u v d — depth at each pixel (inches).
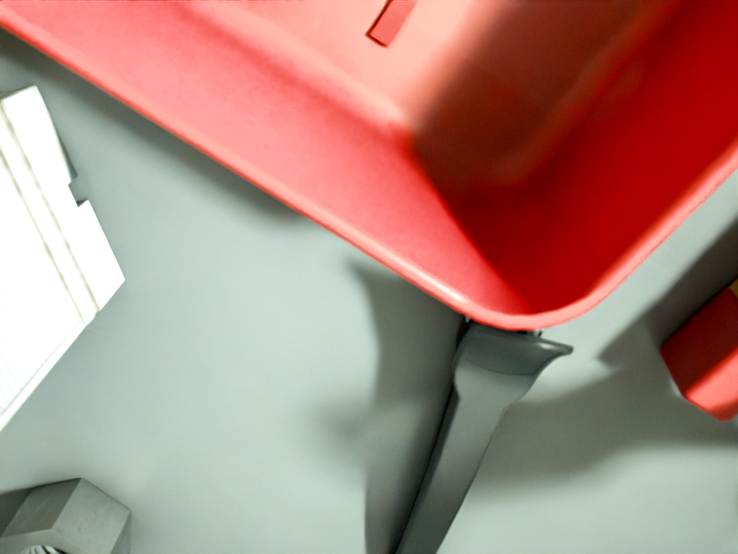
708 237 5.05
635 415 5.76
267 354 6.11
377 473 6.46
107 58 3.32
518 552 6.58
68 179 5.53
